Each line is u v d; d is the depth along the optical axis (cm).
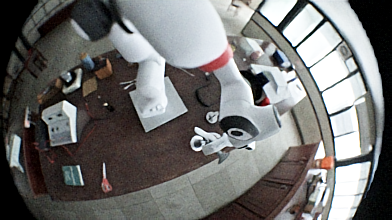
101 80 70.7
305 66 162.2
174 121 74.5
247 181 158.2
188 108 79.5
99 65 61.6
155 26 9.4
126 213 104.2
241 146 34.4
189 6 8.2
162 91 56.0
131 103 71.5
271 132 23.9
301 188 79.8
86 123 58.7
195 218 123.6
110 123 63.9
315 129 173.5
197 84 87.4
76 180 42.4
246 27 268.9
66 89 54.0
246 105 24.3
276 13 194.6
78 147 51.9
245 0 540.4
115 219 94.3
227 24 305.1
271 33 207.4
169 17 8.9
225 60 19.2
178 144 70.4
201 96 84.8
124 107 69.5
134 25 10.0
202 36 10.6
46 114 35.7
